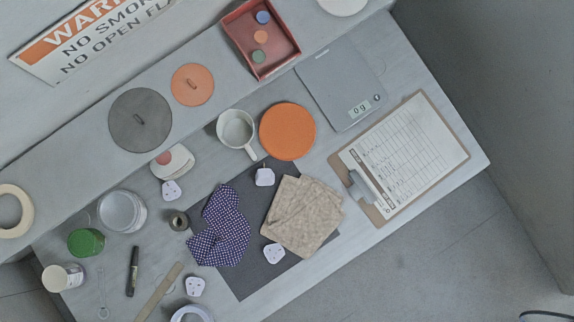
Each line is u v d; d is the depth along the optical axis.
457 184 2.096
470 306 2.957
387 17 2.134
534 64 1.963
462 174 2.098
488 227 2.982
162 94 1.637
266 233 2.064
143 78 1.640
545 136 2.191
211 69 1.642
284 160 2.092
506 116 2.408
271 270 2.076
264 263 2.077
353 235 2.085
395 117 2.106
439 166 2.095
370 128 2.105
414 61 2.124
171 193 2.071
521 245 2.975
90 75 1.484
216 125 2.110
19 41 1.130
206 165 2.101
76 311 2.069
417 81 2.119
